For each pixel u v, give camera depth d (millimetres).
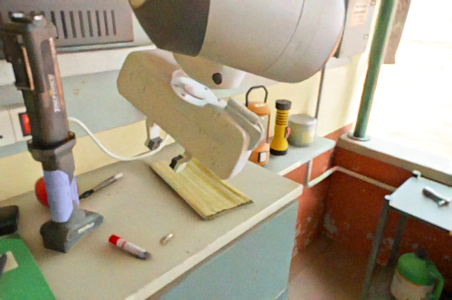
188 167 858
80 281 547
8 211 650
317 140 1332
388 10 1526
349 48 1287
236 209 725
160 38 268
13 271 545
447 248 1607
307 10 285
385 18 1540
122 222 673
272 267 823
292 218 818
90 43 626
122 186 783
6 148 682
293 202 808
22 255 574
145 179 812
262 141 1113
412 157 1618
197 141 455
